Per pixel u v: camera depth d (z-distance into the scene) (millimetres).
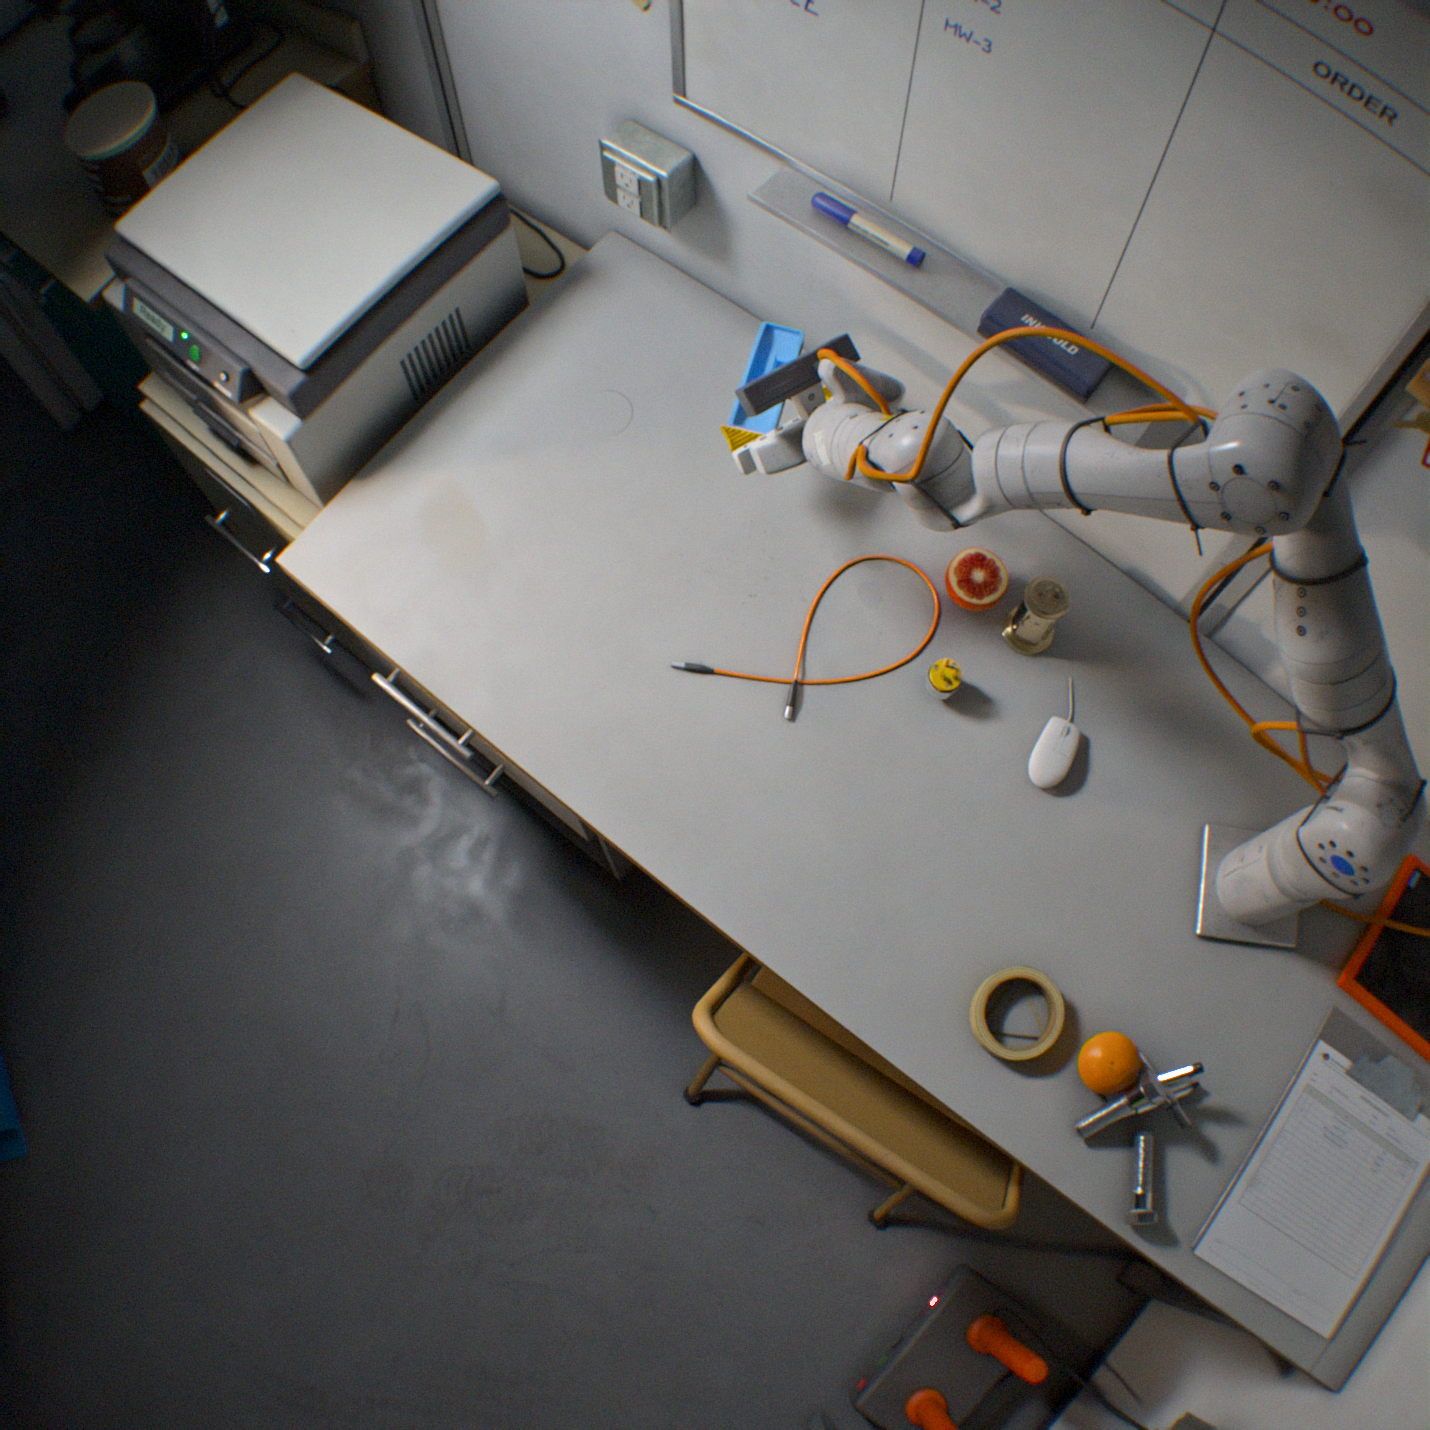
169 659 2275
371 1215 1986
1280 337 944
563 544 1456
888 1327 1930
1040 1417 1875
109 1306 1922
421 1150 2020
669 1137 2028
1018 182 1015
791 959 1319
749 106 1169
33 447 2423
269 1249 1964
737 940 1325
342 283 1327
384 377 1447
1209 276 948
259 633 2288
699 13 1085
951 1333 1834
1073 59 849
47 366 2216
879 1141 1318
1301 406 779
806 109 1118
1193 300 985
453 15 1369
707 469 1483
